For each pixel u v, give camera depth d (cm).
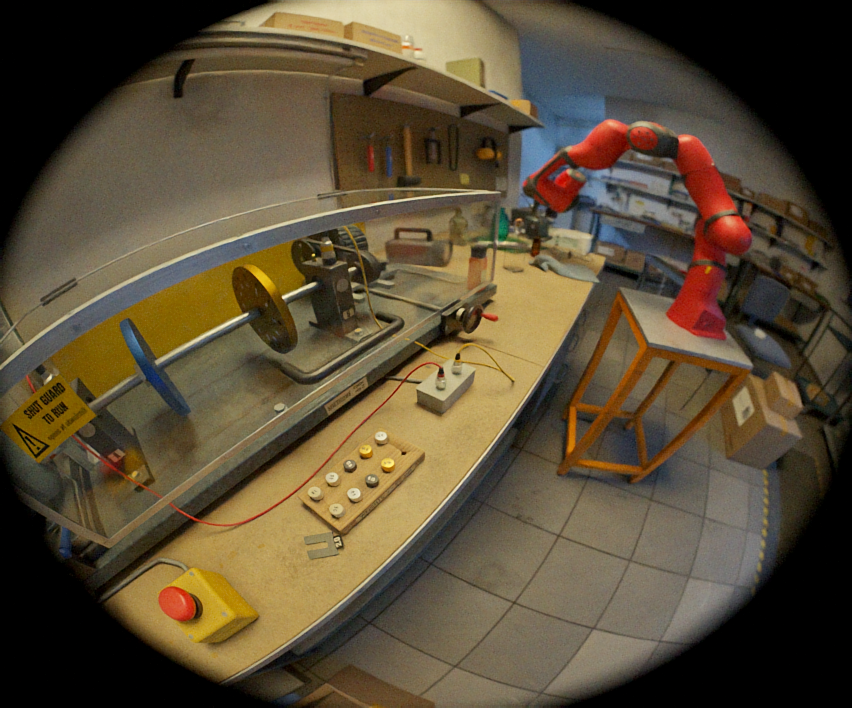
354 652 48.3
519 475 110.7
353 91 60.6
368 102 65.1
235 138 46.9
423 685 36.7
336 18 33.0
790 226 131.5
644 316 68.2
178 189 44.2
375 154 80.7
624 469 93.5
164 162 37.2
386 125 76.2
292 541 23.7
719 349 54.3
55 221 22.3
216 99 35.3
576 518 90.4
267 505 27.2
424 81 63.6
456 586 72.3
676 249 266.7
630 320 72.7
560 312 63.0
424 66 49.8
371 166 77.6
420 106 80.7
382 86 59.7
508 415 38.7
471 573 76.4
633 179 247.7
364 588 21.2
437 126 93.4
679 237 255.0
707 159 33.3
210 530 23.1
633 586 59.3
